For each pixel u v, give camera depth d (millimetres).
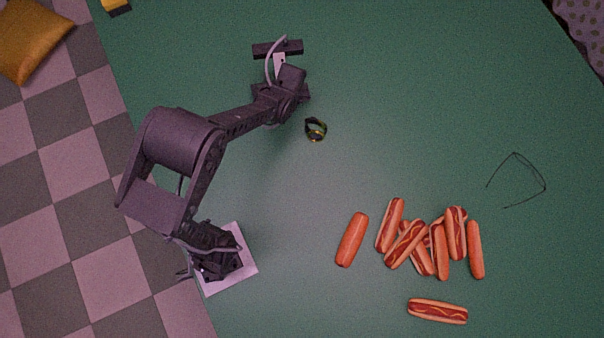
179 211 388
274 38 1052
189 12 1072
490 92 1016
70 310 1579
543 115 1001
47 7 1951
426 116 997
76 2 1959
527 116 999
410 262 904
